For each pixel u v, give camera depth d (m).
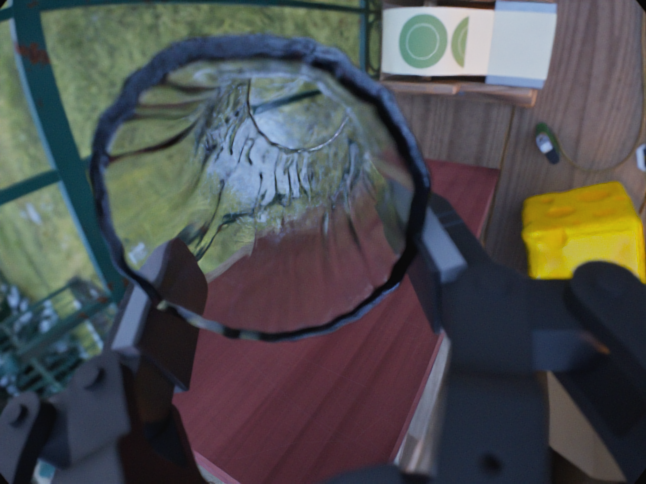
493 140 0.371
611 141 0.309
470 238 0.073
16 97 2.870
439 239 0.070
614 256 0.273
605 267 0.054
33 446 0.055
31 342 0.387
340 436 0.133
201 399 0.149
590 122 0.312
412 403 0.144
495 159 0.380
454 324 0.053
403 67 0.280
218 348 0.175
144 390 0.068
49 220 4.015
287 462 0.125
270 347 0.174
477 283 0.056
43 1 0.296
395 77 0.330
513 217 0.400
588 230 0.277
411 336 0.177
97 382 0.060
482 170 0.379
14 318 3.570
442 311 0.071
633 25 0.249
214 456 0.127
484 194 0.324
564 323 0.054
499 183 0.391
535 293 0.059
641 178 0.308
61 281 5.201
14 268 7.309
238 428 0.137
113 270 0.460
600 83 0.291
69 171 0.378
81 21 1.829
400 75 0.346
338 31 1.205
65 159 0.370
